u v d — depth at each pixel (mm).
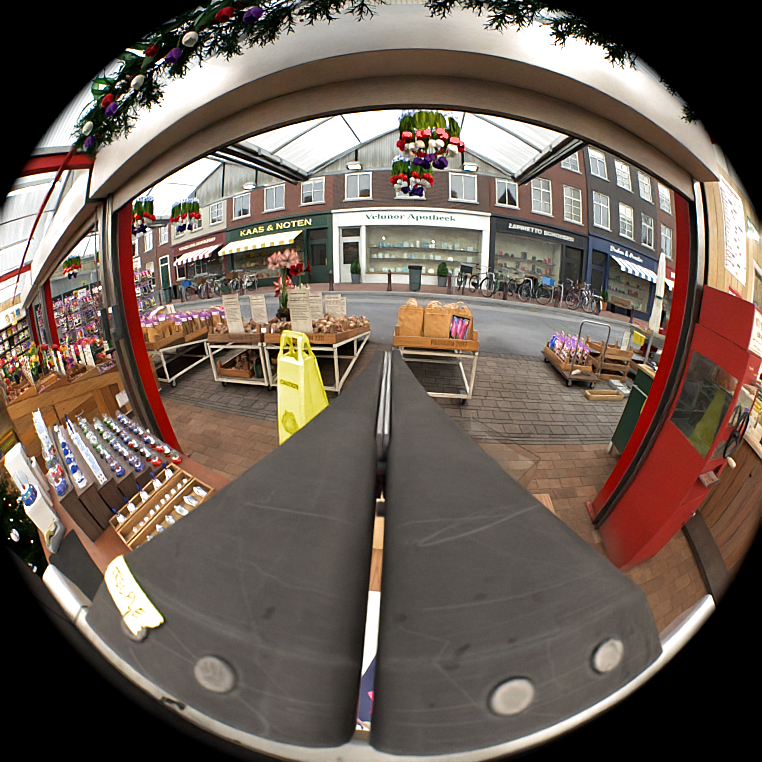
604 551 962
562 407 2516
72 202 612
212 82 383
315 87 526
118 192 747
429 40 292
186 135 596
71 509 351
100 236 872
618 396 2529
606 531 1035
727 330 342
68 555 277
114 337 1092
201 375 3279
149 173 703
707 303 451
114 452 760
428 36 282
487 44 260
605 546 985
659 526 605
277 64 368
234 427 2254
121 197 763
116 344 1201
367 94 533
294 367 1592
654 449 816
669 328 760
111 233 896
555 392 2833
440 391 2908
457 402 2693
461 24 224
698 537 535
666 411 755
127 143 477
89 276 3902
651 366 1318
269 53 336
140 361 1361
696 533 574
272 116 592
